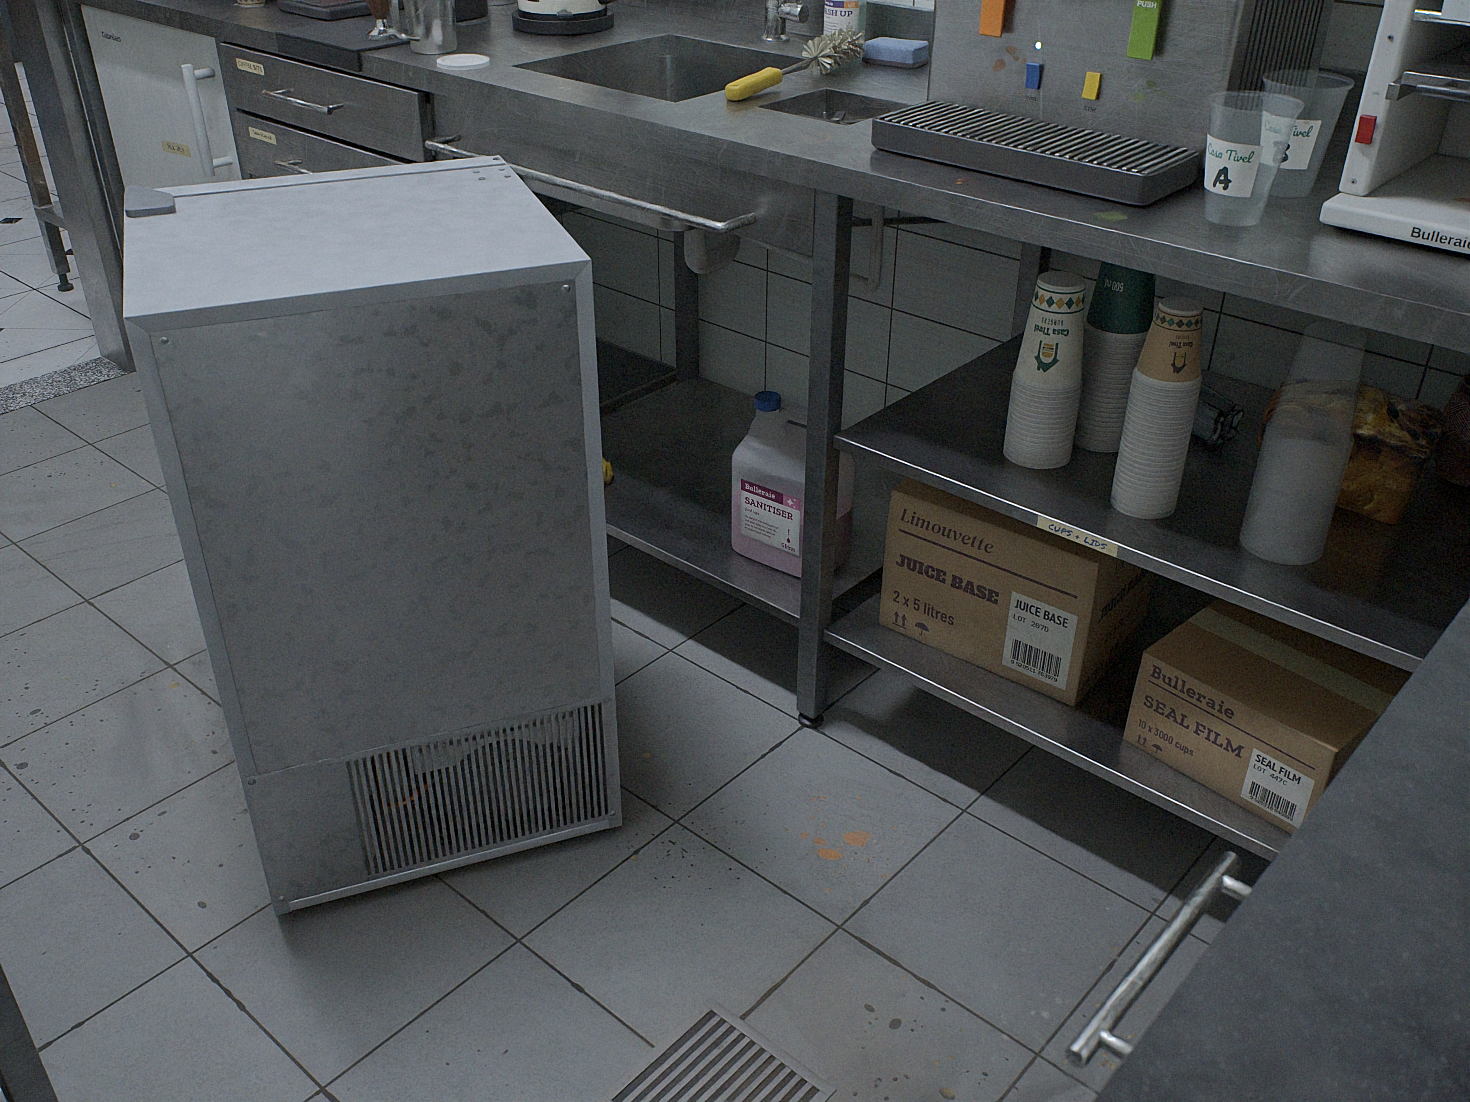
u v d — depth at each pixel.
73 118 2.955
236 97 2.475
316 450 1.448
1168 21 1.495
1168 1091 0.515
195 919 1.767
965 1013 1.641
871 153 1.658
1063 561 1.760
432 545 1.559
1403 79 1.310
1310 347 1.940
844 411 2.609
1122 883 1.827
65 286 3.737
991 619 1.879
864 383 2.545
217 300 1.345
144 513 2.683
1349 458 1.623
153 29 2.655
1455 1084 0.518
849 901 1.797
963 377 2.001
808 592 1.981
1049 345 1.669
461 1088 1.548
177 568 2.507
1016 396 1.726
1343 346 1.908
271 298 1.350
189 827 1.916
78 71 2.910
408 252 1.470
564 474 1.576
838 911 1.782
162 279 1.396
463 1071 1.568
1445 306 1.220
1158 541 1.597
